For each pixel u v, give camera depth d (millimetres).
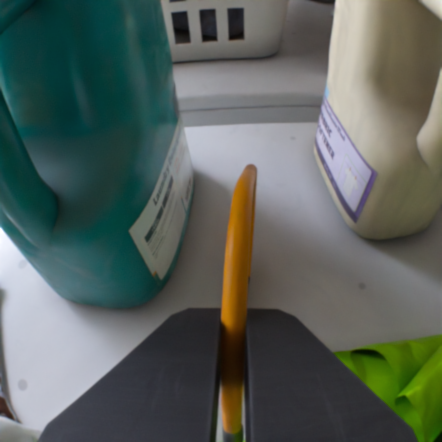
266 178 350
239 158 371
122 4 157
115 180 189
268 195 335
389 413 61
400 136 223
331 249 292
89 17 148
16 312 264
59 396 219
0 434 105
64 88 172
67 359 239
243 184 138
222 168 362
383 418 60
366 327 245
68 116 184
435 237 292
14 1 115
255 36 486
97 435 57
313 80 475
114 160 191
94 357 241
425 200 249
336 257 287
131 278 230
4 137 134
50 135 192
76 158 189
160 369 81
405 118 227
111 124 191
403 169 223
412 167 221
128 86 186
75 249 190
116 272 217
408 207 253
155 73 211
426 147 212
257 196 335
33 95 175
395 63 216
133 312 264
